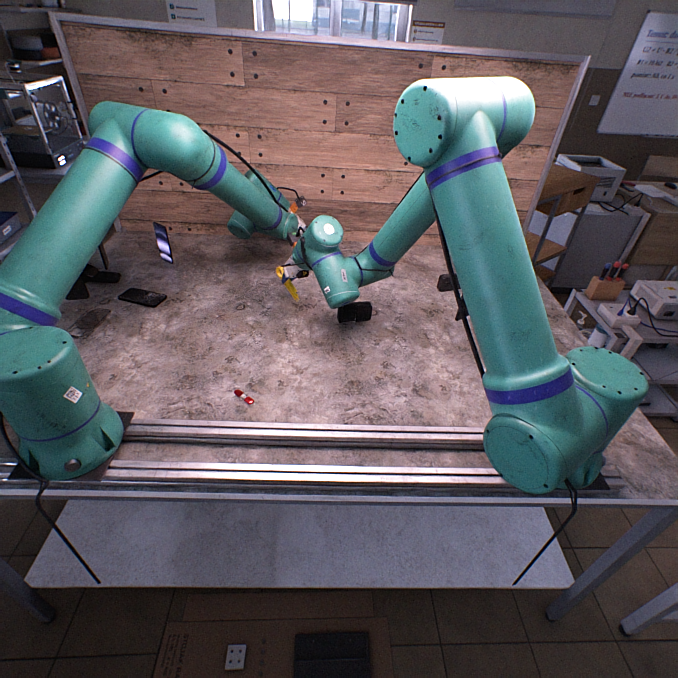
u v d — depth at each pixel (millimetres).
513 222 695
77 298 1439
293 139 1657
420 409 1144
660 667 1457
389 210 1851
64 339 785
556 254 2992
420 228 1039
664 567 1728
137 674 1348
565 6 3683
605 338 2208
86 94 1546
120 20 1396
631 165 4600
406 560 1462
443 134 656
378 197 1813
